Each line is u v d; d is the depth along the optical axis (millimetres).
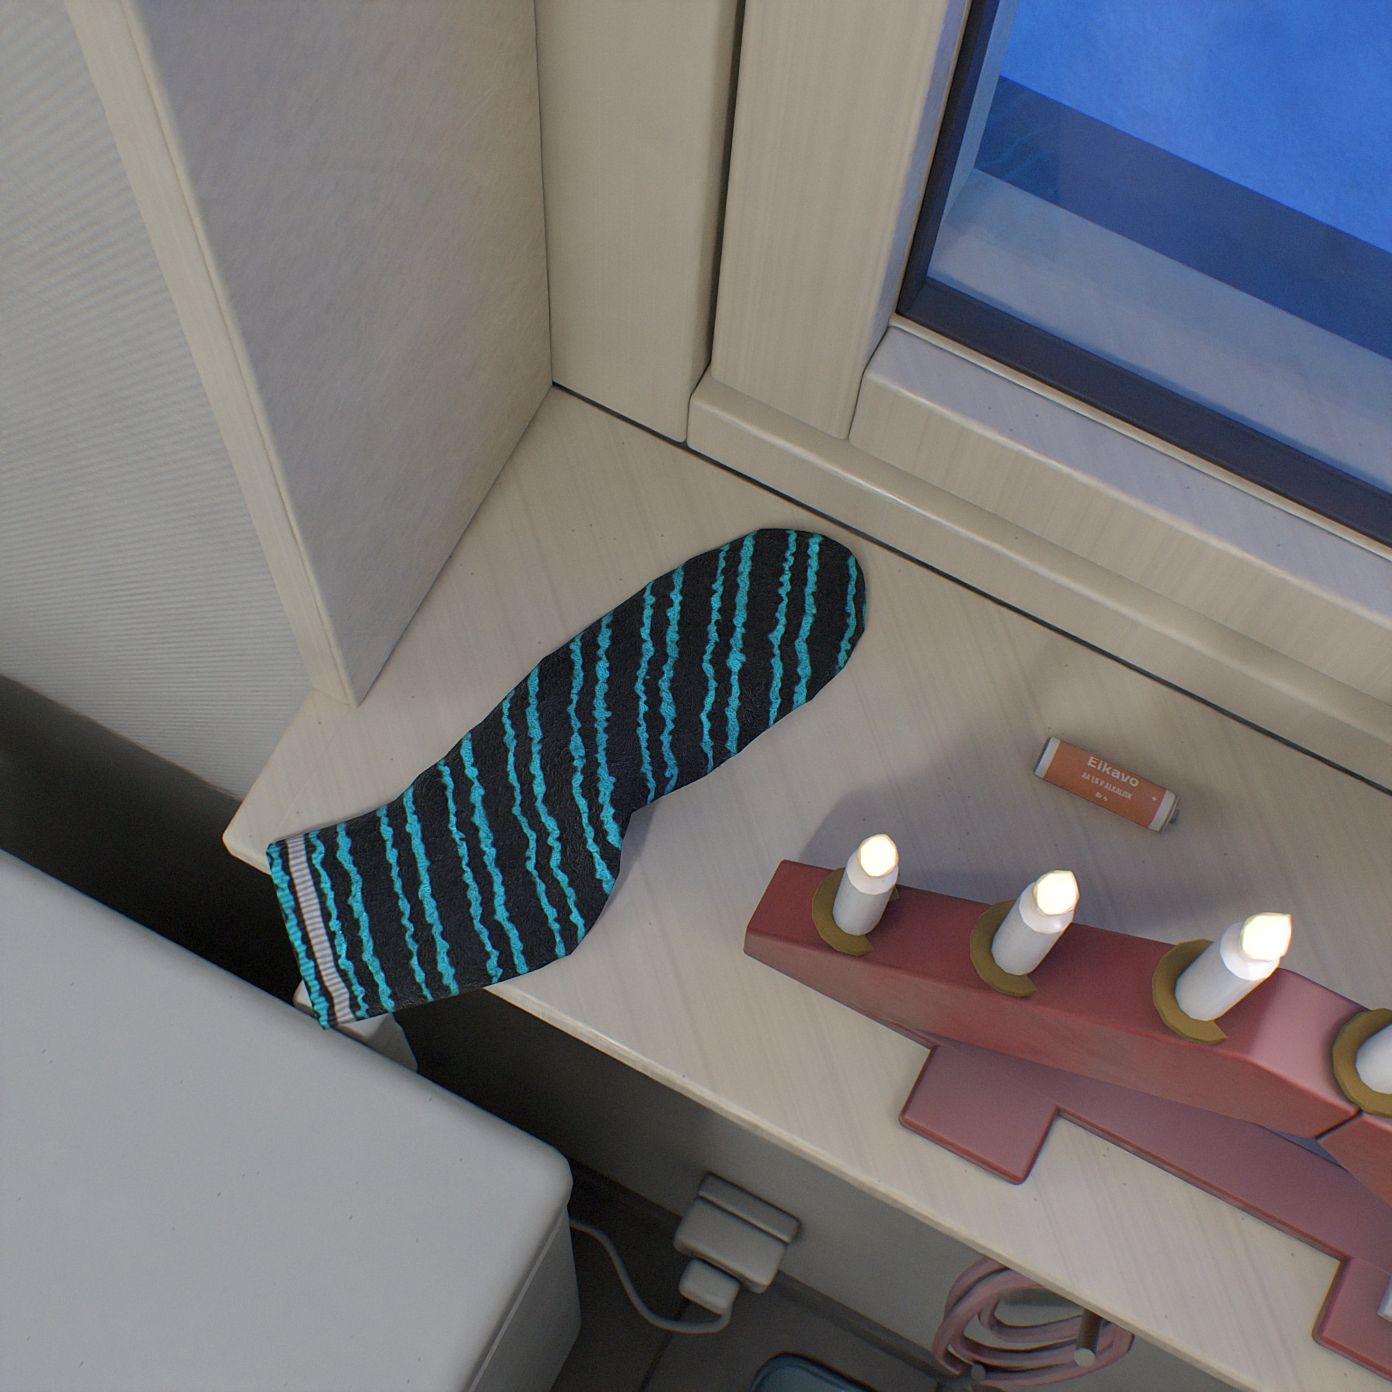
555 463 815
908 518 779
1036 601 786
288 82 488
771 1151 1234
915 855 770
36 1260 922
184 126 451
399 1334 916
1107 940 635
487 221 662
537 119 661
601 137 658
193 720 988
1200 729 788
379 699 784
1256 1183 723
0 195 558
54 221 555
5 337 652
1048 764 769
